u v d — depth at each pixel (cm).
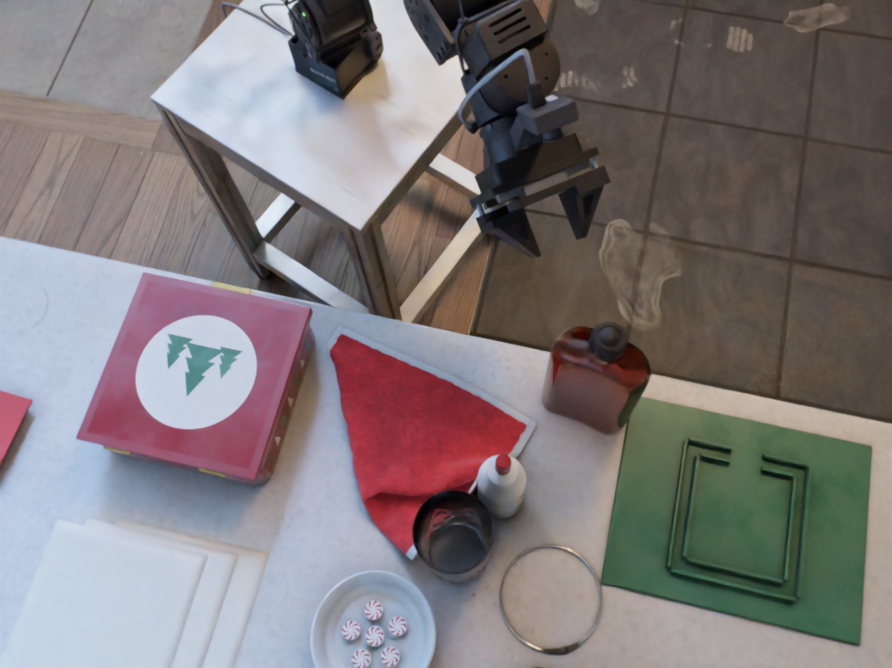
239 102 128.4
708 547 88.2
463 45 71.3
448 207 190.3
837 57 201.7
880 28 204.3
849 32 204.4
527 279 183.4
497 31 72.9
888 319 178.0
